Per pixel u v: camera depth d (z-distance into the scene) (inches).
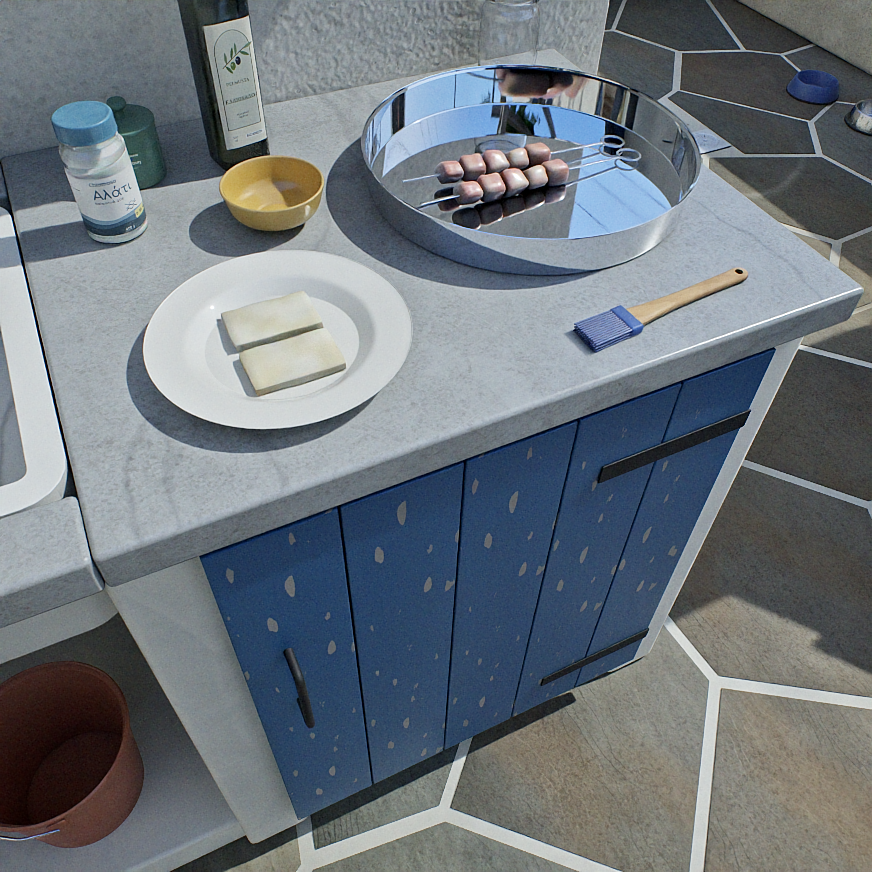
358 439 26.19
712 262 32.94
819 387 77.48
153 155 35.03
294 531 26.73
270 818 47.36
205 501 24.42
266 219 31.97
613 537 38.60
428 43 42.88
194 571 27.41
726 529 66.21
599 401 29.05
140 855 46.33
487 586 36.22
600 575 41.22
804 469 70.64
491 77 40.48
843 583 63.02
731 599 61.87
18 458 33.93
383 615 33.72
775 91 118.47
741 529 66.24
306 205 32.22
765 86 119.48
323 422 26.66
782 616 60.98
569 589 40.69
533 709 55.80
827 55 127.13
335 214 34.69
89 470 25.12
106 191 31.00
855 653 59.08
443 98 40.31
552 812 51.35
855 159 105.97
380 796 51.78
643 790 52.37
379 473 26.17
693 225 34.67
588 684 57.09
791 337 32.06
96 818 44.00
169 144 38.29
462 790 52.12
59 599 23.51
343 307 30.15
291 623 30.83
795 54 127.19
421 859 49.34
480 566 34.53
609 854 49.79
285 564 27.85
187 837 47.01
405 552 30.90
